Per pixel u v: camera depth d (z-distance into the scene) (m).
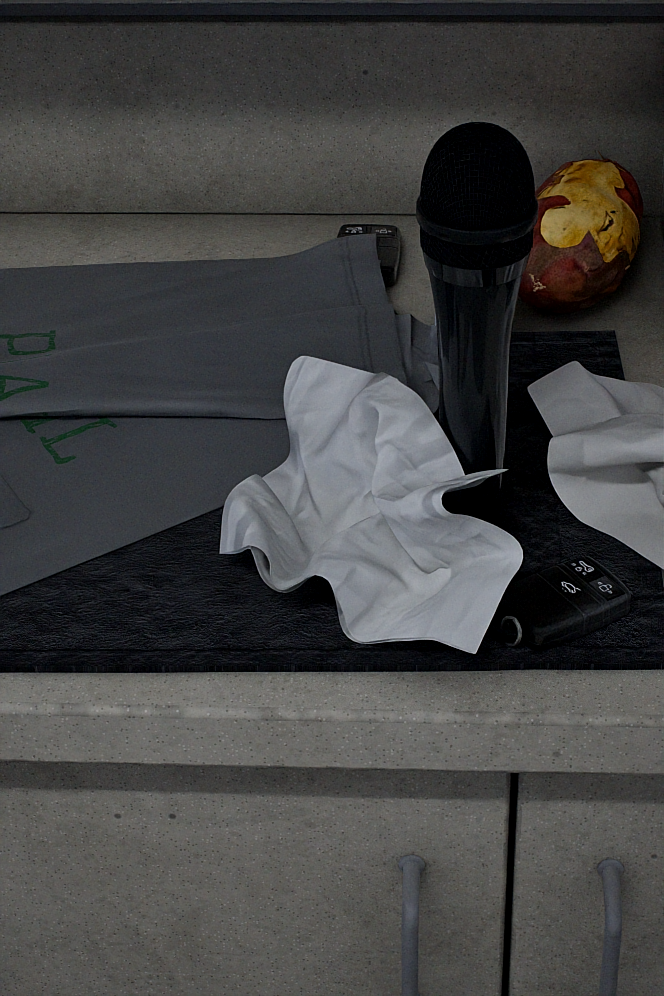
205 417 1.054
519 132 1.203
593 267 1.103
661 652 0.899
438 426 0.924
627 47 1.168
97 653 0.907
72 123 1.215
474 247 0.856
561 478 0.976
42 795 0.950
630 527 0.971
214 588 0.943
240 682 0.894
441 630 0.880
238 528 0.928
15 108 1.211
